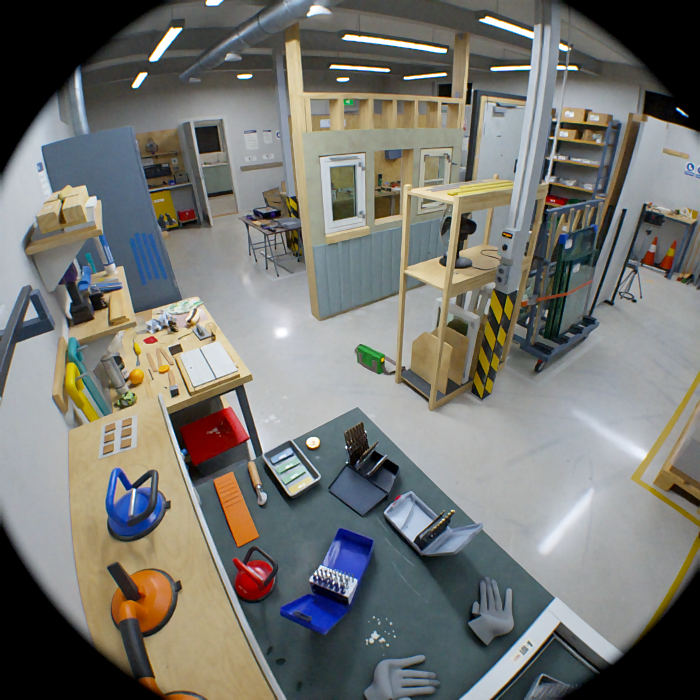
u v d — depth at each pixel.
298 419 2.573
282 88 4.120
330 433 1.337
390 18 2.739
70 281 1.122
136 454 0.752
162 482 0.693
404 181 3.719
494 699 0.640
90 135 1.570
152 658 0.427
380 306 4.032
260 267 5.119
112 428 0.809
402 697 0.667
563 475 2.114
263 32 2.299
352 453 1.158
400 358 2.742
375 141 3.156
